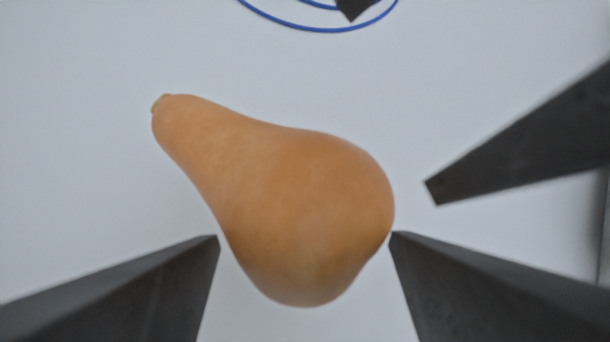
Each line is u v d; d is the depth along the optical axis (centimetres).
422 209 19.1
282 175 8.1
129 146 18.0
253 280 8.7
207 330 14.7
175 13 23.0
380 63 24.0
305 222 7.5
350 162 8.4
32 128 17.6
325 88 22.1
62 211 15.9
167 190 17.2
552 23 29.9
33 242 15.1
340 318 15.8
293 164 8.2
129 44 21.2
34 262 14.8
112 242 15.7
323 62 23.2
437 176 5.4
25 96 18.4
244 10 24.3
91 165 17.2
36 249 15.0
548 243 19.5
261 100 20.8
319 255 7.5
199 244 8.6
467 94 24.0
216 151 9.6
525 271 5.3
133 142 18.1
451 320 6.5
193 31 22.5
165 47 21.5
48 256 15.0
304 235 7.4
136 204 16.6
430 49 25.6
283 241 7.5
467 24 27.8
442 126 22.2
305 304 8.6
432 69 24.6
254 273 8.3
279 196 7.8
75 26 21.1
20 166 16.6
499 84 25.1
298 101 21.3
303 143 8.8
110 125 18.4
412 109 22.5
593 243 20.0
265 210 7.8
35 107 18.2
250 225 8.0
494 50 26.8
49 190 16.3
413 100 22.9
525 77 25.9
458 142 21.8
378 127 21.3
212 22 23.2
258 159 8.7
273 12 24.7
